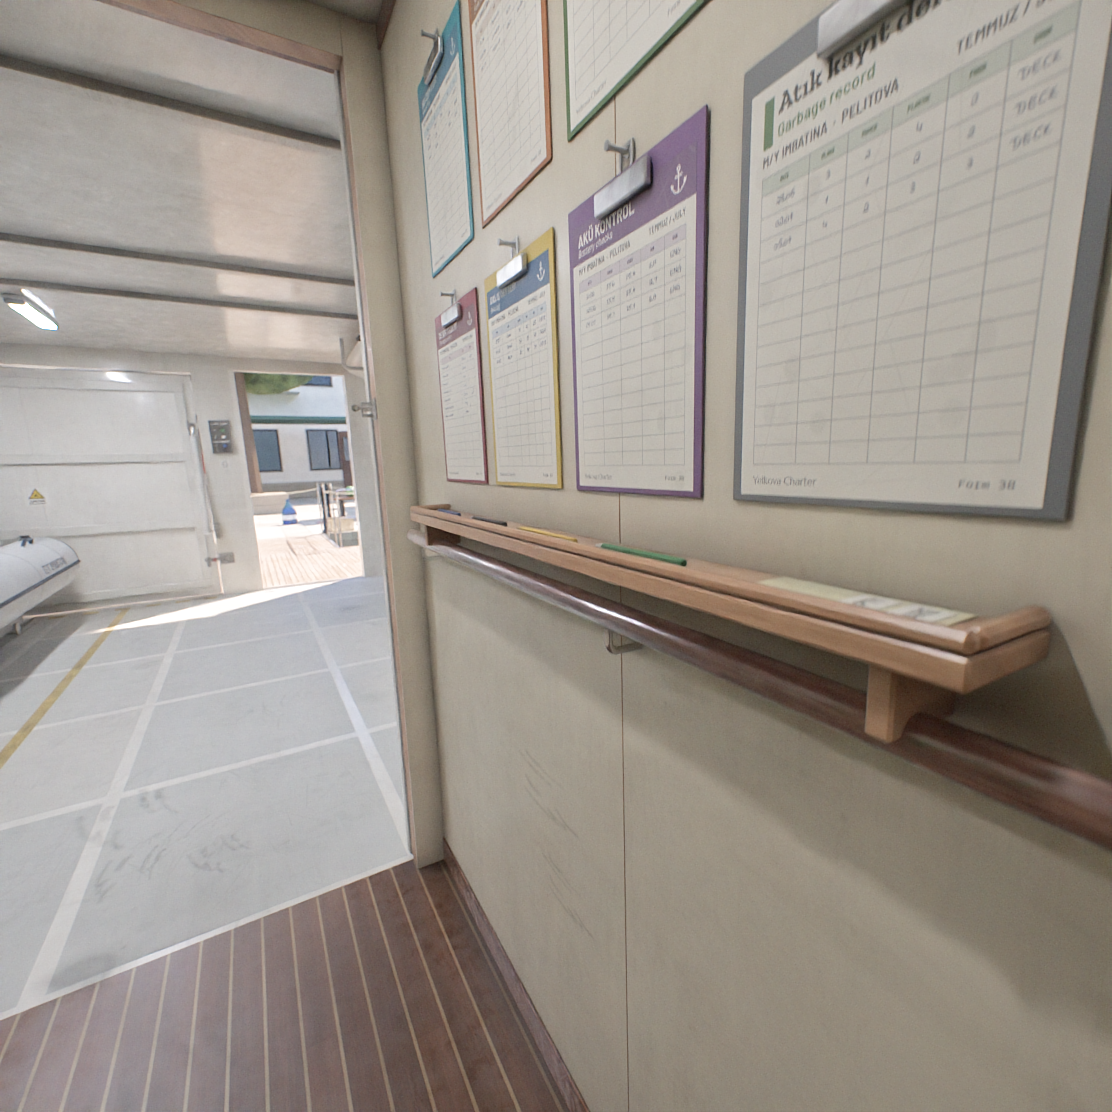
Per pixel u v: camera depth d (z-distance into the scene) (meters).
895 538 0.375
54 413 4.323
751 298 0.448
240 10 1.109
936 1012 0.391
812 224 0.396
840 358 0.389
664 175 0.516
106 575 4.615
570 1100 0.973
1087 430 0.286
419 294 1.204
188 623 4.118
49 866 1.635
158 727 2.476
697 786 0.585
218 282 2.867
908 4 0.330
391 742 2.268
